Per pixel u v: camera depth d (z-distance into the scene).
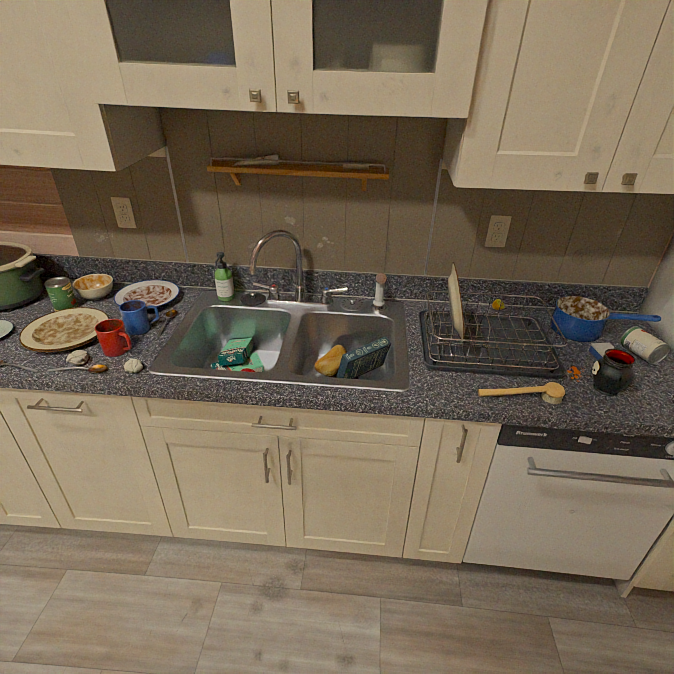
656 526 1.540
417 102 1.101
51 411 1.498
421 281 1.755
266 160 1.495
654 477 1.417
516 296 1.611
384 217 1.642
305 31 1.043
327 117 1.478
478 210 1.600
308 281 1.797
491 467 1.459
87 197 1.701
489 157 1.183
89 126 1.229
